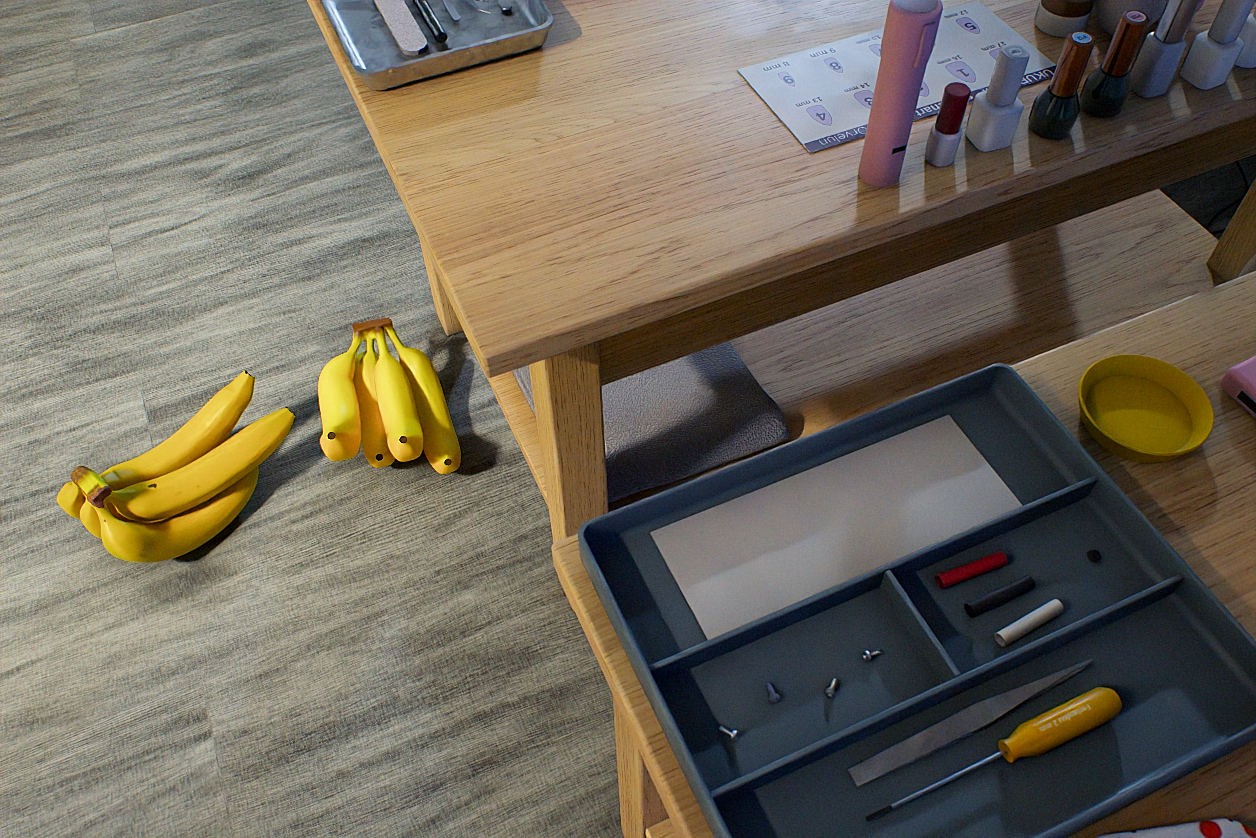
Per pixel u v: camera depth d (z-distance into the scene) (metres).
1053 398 0.570
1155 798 0.440
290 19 1.629
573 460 0.804
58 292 1.274
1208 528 0.519
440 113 0.738
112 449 1.126
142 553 0.976
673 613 0.492
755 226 0.660
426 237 0.661
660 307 0.631
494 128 0.726
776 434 0.946
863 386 1.001
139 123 1.476
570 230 0.661
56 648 0.984
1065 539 0.512
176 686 0.959
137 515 0.987
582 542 0.494
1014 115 0.679
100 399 1.169
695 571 0.504
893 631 0.484
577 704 0.939
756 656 0.478
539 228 0.663
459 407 1.150
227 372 1.189
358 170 1.402
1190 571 0.477
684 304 0.639
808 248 0.649
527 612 0.996
